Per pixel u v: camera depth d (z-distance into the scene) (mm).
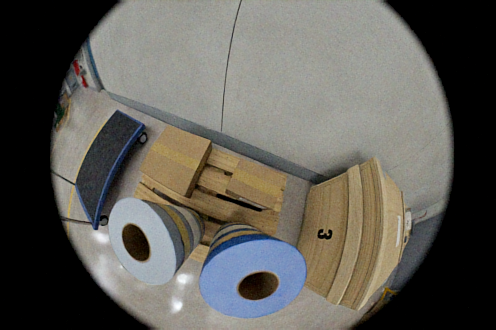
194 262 409
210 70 359
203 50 285
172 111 640
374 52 105
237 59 305
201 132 739
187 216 284
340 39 142
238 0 118
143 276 57
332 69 232
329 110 353
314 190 667
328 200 506
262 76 340
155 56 294
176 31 203
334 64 216
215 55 301
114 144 410
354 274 130
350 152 466
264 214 529
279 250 162
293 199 752
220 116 569
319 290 188
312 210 593
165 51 279
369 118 285
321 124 418
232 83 393
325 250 338
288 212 698
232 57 301
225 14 164
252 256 148
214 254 145
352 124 348
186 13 141
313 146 538
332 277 198
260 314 69
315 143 516
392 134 255
